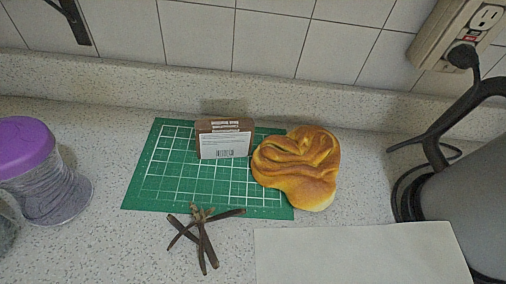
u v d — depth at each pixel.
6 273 0.271
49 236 0.301
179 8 0.343
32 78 0.409
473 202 0.287
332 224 0.358
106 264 0.289
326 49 0.387
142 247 0.306
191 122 0.449
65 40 0.379
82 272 0.281
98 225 0.317
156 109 0.460
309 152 0.377
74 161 0.372
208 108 0.457
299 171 0.358
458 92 0.447
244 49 0.389
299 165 0.359
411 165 0.452
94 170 0.366
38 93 0.433
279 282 0.300
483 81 0.308
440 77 0.423
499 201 0.264
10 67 0.394
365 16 0.348
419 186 0.395
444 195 0.323
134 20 0.356
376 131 0.501
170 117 0.455
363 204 0.386
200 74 0.403
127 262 0.294
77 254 0.292
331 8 0.341
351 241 0.344
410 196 0.382
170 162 0.389
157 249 0.307
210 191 0.365
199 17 0.352
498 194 0.264
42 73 0.402
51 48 0.390
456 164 0.333
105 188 0.350
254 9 0.343
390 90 0.444
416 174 0.440
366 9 0.341
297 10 0.343
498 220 0.267
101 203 0.336
